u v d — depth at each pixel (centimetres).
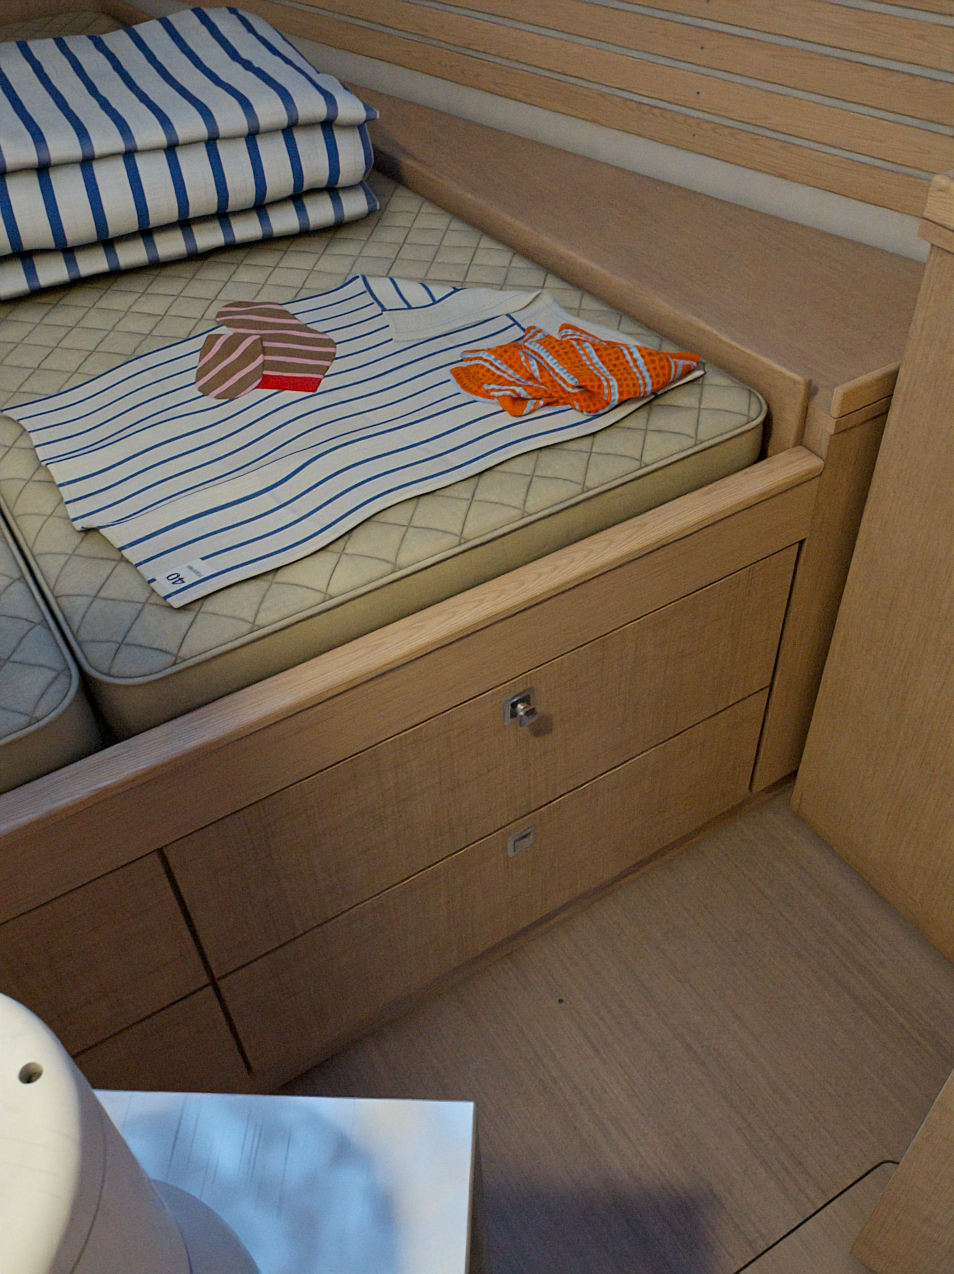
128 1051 116.9
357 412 119.0
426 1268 59.0
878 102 134.5
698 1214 128.9
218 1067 128.2
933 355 110.5
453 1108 64.9
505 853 134.2
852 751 147.4
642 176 163.7
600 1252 126.5
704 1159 133.3
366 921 126.7
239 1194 62.0
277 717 98.6
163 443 116.1
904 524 123.0
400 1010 146.8
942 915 144.6
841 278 139.2
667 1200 130.2
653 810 148.1
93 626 97.9
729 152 152.1
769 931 154.6
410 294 136.0
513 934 151.1
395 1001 144.6
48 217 131.7
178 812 99.6
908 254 142.7
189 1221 55.2
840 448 121.5
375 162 170.0
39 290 143.0
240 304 137.8
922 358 111.8
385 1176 62.4
